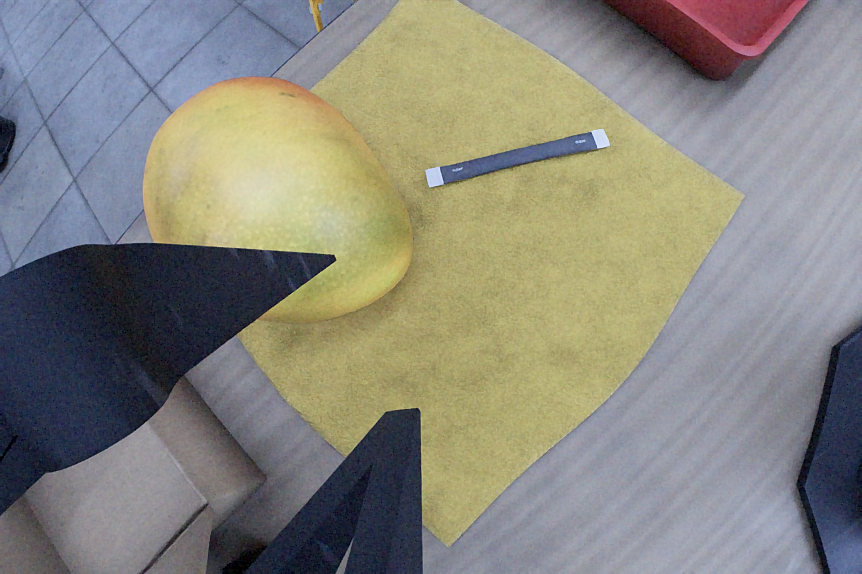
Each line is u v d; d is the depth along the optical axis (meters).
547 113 0.279
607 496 0.236
